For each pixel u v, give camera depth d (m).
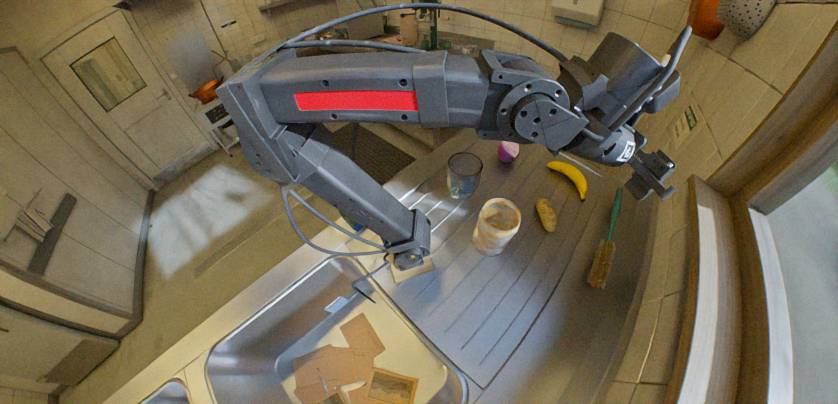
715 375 0.088
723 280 0.145
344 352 0.532
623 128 0.173
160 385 0.239
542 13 1.090
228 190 1.880
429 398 0.446
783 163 0.116
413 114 0.164
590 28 0.944
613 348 0.240
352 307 0.624
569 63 0.154
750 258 0.135
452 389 0.377
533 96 0.138
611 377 0.208
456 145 0.714
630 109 0.124
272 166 0.195
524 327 0.357
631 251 0.387
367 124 2.428
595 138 0.149
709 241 0.183
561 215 0.515
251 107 0.143
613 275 0.388
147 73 1.371
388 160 1.981
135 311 0.935
